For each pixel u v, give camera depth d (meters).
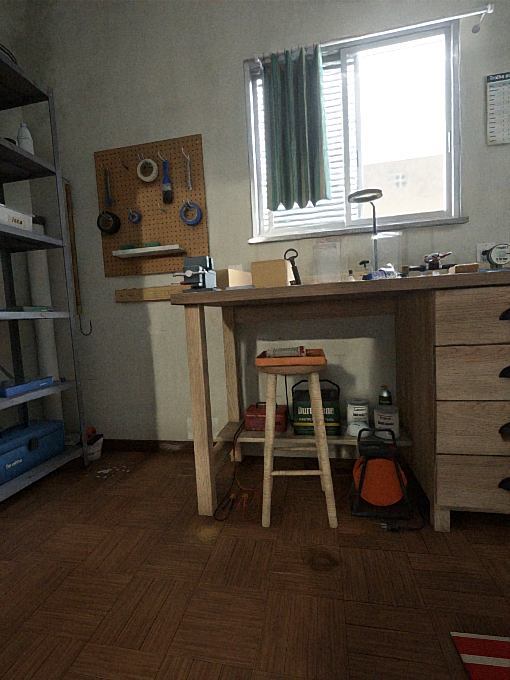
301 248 1.701
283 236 1.680
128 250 1.764
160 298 1.833
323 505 1.339
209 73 1.715
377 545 1.097
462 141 1.516
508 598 0.875
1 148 1.478
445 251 1.570
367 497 1.283
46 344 1.940
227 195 1.753
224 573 1.013
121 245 1.825
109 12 1.792
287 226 1.761
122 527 1.267
